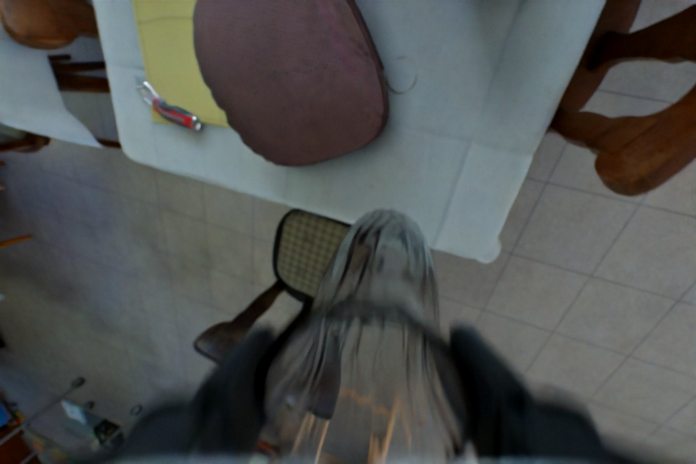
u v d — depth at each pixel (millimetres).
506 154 457
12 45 824
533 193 1140
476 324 1456
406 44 435
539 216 1168
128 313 2338
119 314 2383
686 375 1259
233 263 1769
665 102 925
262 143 443
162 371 2565
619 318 1242
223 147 598
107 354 2733
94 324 2571
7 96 840
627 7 556
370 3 428
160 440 57
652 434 1424
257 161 589
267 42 362
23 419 4311
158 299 2143
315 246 961
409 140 489
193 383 2495
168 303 2127
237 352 87
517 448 64
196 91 564
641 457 57
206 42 394
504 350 1471
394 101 472
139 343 2481
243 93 398
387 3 422
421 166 501
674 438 1399
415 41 431
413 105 466
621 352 1300
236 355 85
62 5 611
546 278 1261
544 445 53
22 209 2171
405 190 526
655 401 1349
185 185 1628
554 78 402
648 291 1166
